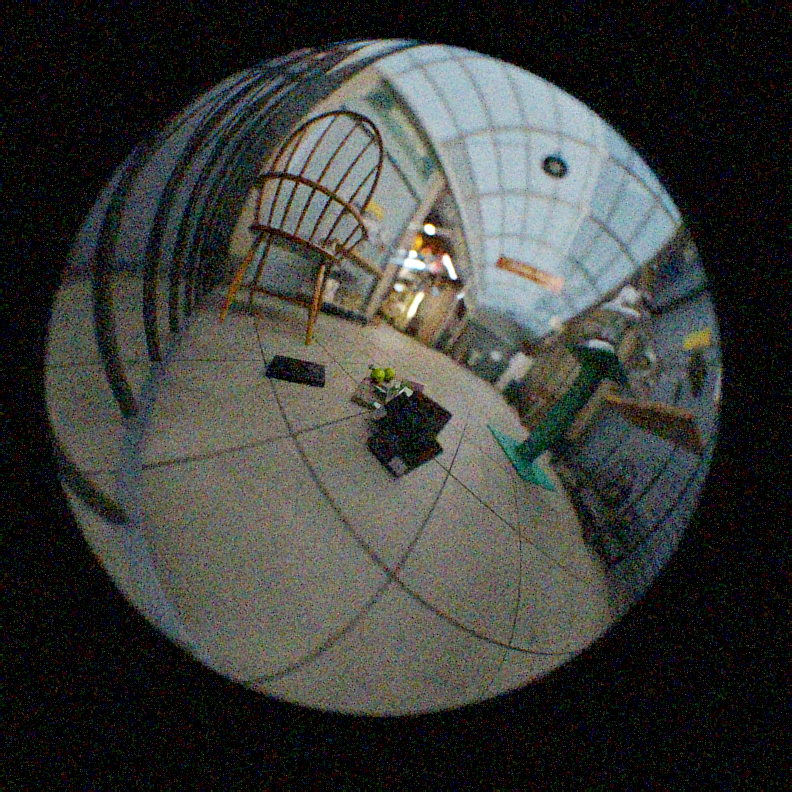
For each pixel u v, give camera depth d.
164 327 0.226
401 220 1.783
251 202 0.607
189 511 0.072
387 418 0.368
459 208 1.989
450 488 0.317
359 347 1.028
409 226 1.861
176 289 0.175
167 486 0.070
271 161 0.429
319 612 0.058
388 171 1.103
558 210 0.991
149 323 0.105
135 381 0.098
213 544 0.065
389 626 0.057
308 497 0.184
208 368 0.256
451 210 1.971
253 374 0.335
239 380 0.292
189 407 0.167
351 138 0.596
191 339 0.278
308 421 0.313
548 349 3.747
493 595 0.092
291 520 0.144
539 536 0.218
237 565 0.063
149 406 0.104
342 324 1.498
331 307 2.071
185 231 0.112
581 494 0.565
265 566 0.080
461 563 0.154
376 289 2.338
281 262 1.259
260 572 0.071
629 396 0.342
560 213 1.009
